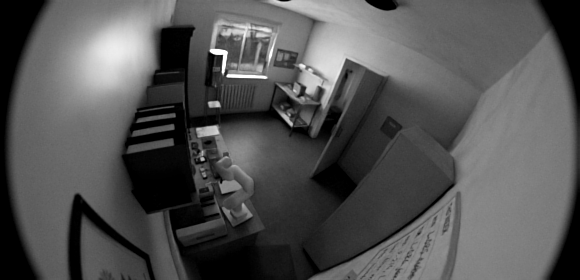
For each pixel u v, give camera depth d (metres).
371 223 1.037
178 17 1.805
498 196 0.171
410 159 0.778
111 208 0.255
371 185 1.017
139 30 0.471
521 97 0.165
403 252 0.483
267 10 2.591
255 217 1.350
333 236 1.382
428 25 0.765
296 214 2.308
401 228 0.875
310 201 2.567
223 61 2.489
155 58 1.007
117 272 0.154
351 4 1.244
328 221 1.414
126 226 0.311
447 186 0.600
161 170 0.537
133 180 0.485
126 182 0.409
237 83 3.453
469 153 0.622
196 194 0.716
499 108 0.389
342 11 1.656
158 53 1.107
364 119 2.812
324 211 2.481
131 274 0.207
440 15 0.518
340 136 2.631
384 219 0.947
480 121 0.704
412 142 0.758
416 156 0.746
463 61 0.851
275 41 3.209
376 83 2.321
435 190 0.660
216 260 1.377
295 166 3.107
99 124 0.249
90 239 0.116
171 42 1.190
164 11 0.944
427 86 1.783
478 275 0.089
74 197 0.108
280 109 4.219
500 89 0.440
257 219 1.341
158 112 0.622
